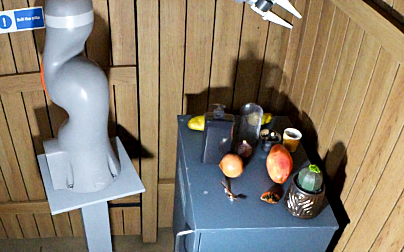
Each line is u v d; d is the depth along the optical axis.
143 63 1.530
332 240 1.302
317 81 1.307
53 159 1.345
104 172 1.390
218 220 1.154
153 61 1.523
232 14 1.425
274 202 1.179
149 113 1.718
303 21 1.339
